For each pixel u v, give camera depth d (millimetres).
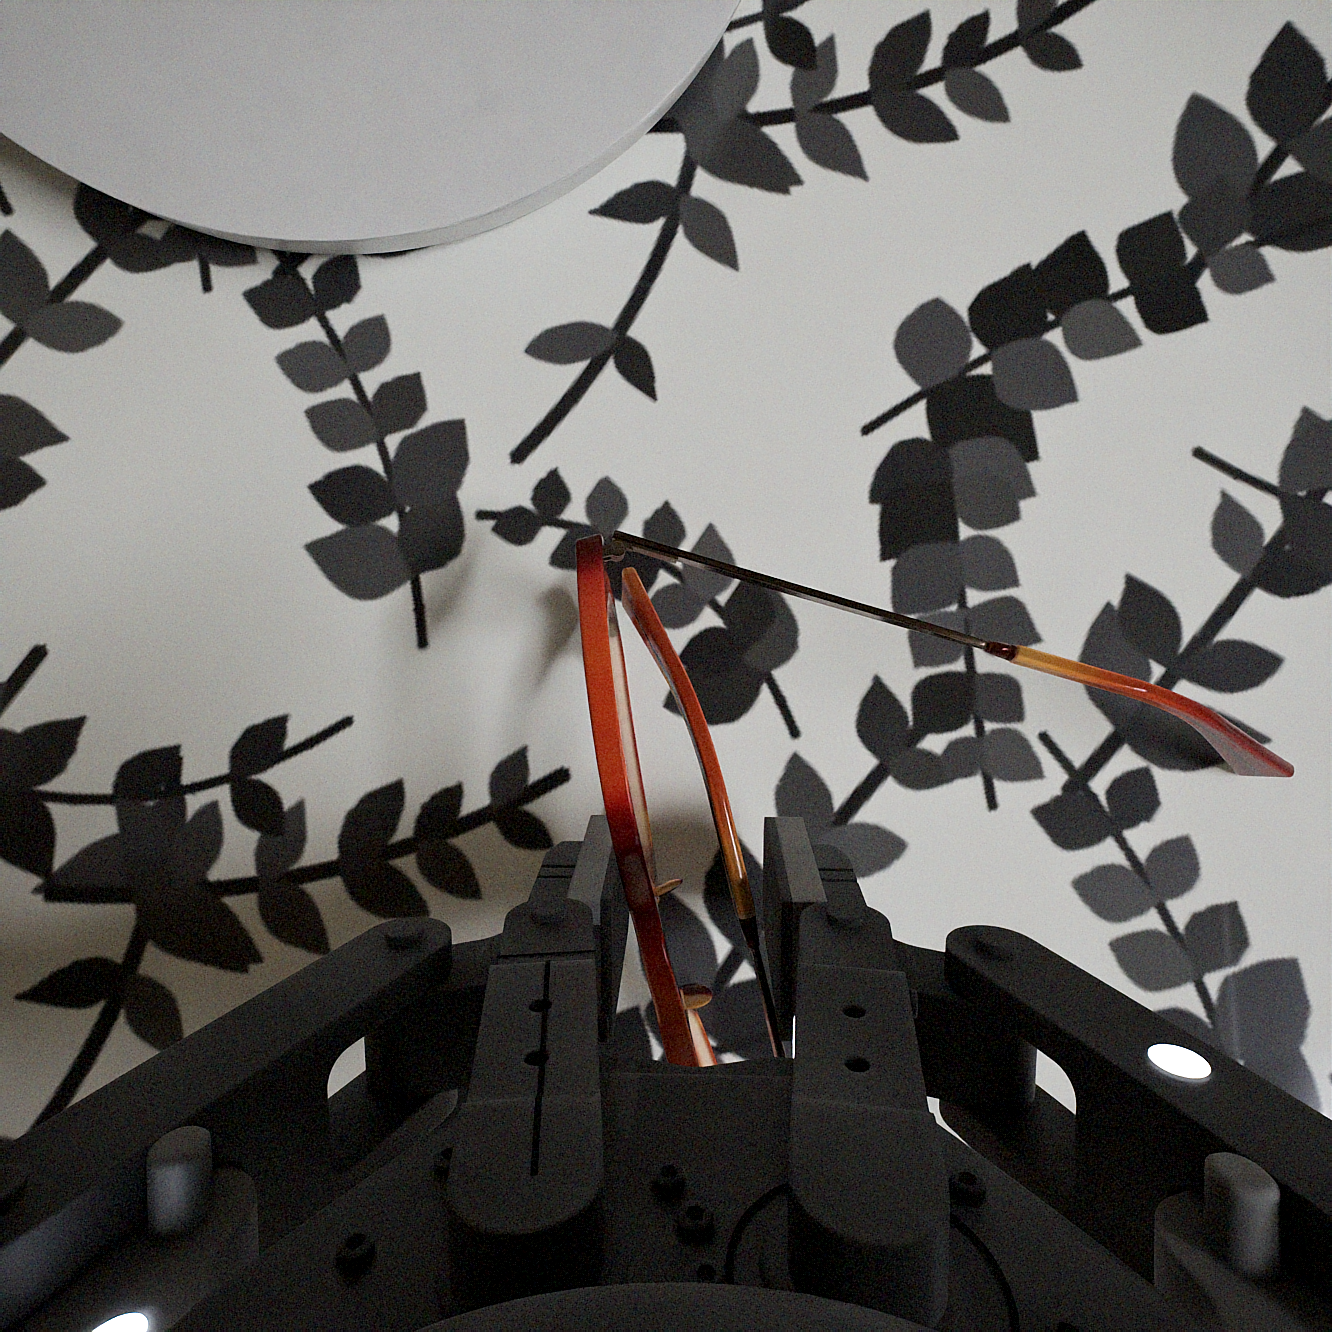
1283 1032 188
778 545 199
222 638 200
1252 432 199
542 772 195
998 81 208
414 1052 127
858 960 124
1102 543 197
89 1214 90
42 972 194
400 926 130
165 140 192
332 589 200
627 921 177
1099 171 205
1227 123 205
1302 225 203
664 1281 79
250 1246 96
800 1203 75
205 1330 77
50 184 210
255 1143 104
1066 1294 79
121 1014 193
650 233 206
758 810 194
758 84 209
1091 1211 110
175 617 200
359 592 200
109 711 199
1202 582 196
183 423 204
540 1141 81
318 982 120
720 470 201
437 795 196
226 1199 97
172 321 207
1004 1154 121
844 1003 105
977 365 202
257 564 201
